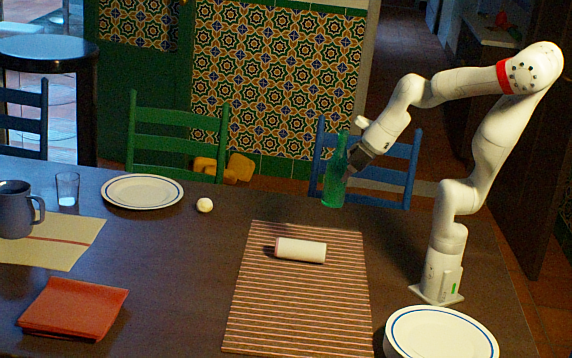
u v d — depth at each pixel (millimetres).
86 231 2022
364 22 3959
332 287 1880
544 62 1430
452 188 1741
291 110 4204
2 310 1648
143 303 1732
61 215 2093
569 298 3416
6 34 5686
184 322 1679
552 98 3456
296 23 3999
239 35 4059
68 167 2408
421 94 1687
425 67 7363
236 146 4330
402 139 5254
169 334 1631
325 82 4116
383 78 6787
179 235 2059
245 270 1913
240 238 2080
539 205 3521
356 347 1653
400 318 1681
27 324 1572
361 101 4138
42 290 1738
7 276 1777
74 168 2406
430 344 1619
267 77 4140
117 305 1673
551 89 3480
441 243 1799
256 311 1743
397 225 2265
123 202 2179
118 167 4267
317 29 4001
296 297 1818
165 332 1636
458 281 1857
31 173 2335
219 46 4096
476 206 1759
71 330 1567
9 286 1739
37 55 2770
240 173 4238
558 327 3176
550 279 3566
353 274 1952
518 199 3779
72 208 2142
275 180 4332
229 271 1907
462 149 4718
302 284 1878
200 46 4107
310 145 4279
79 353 1538
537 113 3631
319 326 1713
